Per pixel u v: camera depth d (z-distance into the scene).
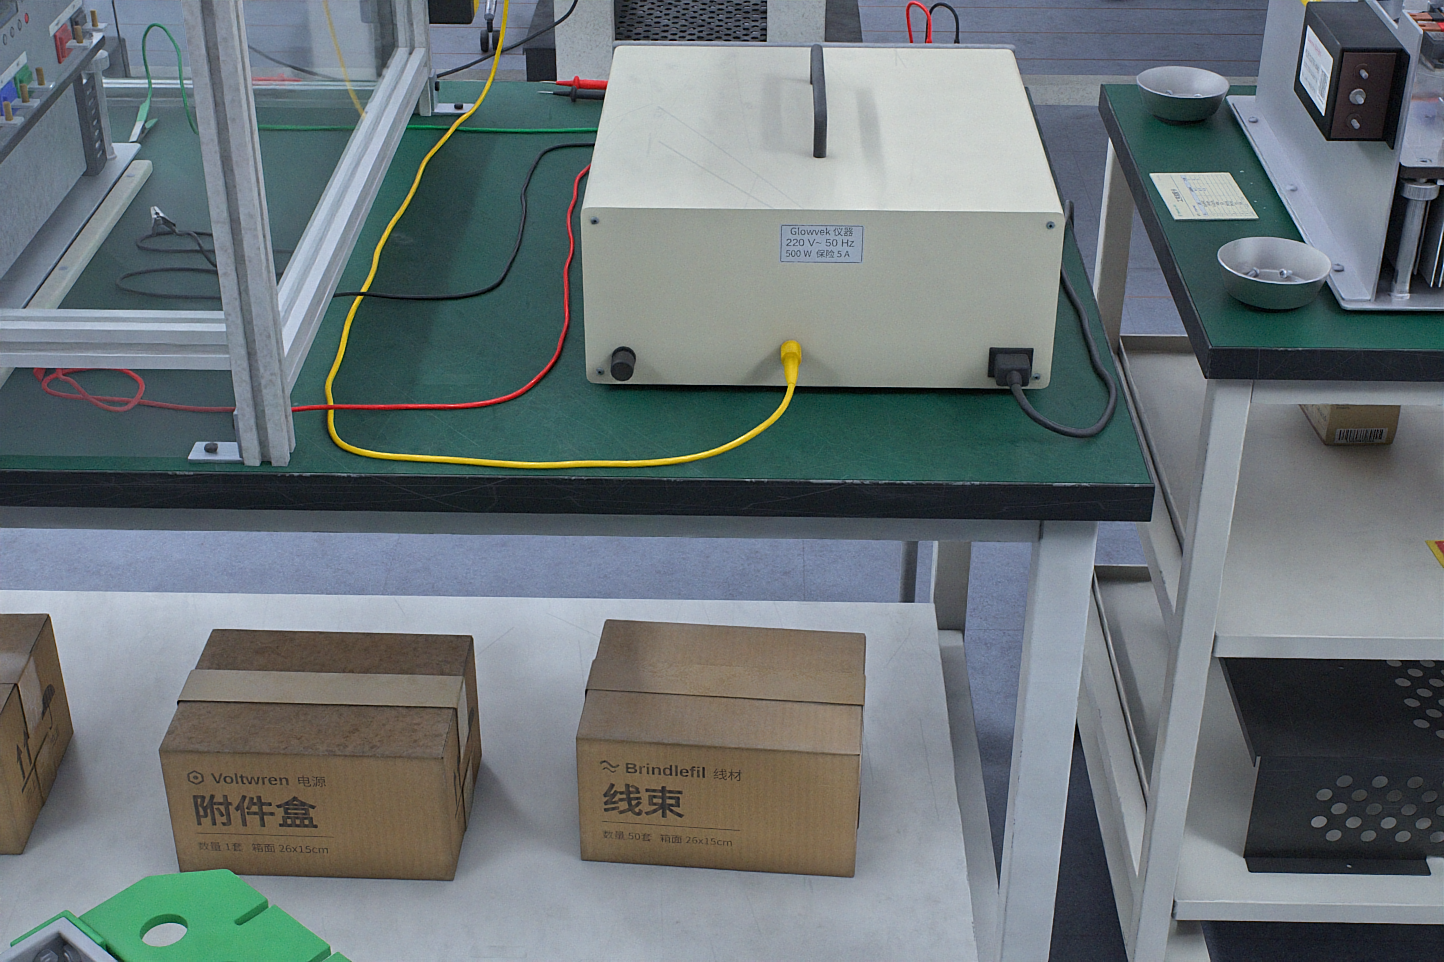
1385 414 2.018
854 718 1.862
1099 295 2.155
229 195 1.307
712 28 3.728
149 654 2.200
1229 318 1.607
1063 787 1.556
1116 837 2.077
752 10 3.992
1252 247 1.659
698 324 1.462
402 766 1.820
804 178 1.464
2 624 1.988
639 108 1.587
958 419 1.463
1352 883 1.918
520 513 1.446
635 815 1.878
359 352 1.552
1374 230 1.602
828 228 1.421
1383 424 2.024
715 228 1.423
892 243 1.426
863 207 1.418
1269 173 1.843
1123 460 1.412
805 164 1.487
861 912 1.854
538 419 1.461
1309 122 1.796
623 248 1.433
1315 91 1.603
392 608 2.278
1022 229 1.419
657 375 1.484
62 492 1.405
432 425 1.453
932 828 1.955
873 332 1.462
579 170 1.872
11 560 2.765
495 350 1.556
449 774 1.848
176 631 2.238
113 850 1.925
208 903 1.061
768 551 2.788
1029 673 1.503
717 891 1.878
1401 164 1.557
